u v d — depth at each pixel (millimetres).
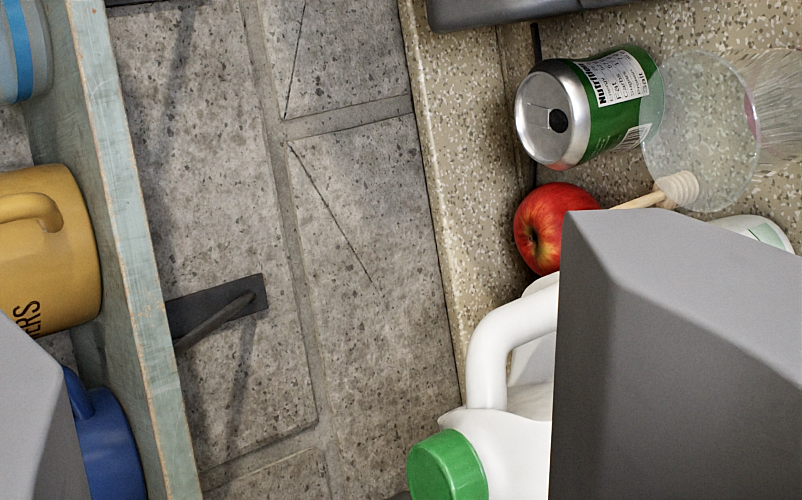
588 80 579
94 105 443
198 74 630
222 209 641
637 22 628
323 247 686
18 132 566
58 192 471
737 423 71
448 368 751
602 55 609
